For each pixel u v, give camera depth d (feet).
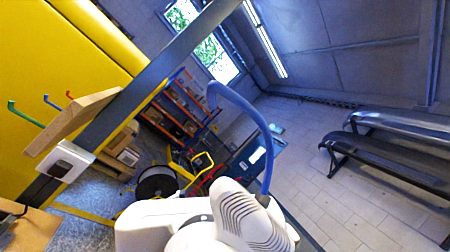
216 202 0.379
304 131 10.164
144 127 13.271
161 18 11.348
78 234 3.679
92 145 1.478
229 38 13.172
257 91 16.745
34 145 0.711
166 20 11.628
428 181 5.395
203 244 0.365
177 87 13.535
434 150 5.782
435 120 4.930
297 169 8.811
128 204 5.557
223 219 0.391
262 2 9.615
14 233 1.181
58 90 2.463
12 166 2.534
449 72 5.704
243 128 14.846
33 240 1.234
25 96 2.329
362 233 5.633
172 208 0.634
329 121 9.457
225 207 0.382
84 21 2.323
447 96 6.285
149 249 0.487
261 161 11.286
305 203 7.457
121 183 6.100
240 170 12.044
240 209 0.384
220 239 0.386
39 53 2.241
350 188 6.712
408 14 5.388
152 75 1.474
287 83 14.360
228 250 0.370
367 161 5.555
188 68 13.354
